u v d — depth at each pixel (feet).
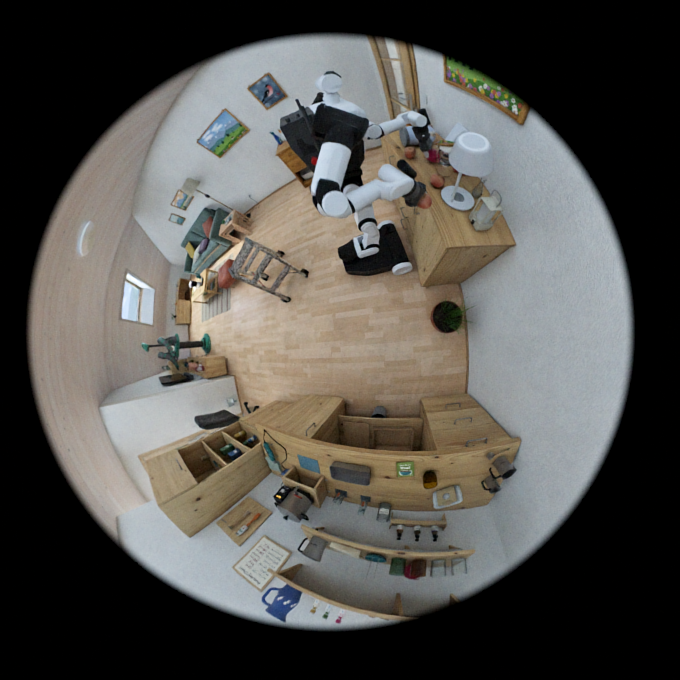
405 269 4.138
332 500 2.363
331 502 2.301
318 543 0.964
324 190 0.981
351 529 1.497
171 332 10.915
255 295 7.332
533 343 1.100
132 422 2.457
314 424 3.395
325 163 0.822
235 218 6.507
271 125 2.585
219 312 9.118
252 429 4.163
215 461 2.681
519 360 1.421
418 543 0.826
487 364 2.501
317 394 5.886
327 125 0.554
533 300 1.037
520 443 0.948
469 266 2.280
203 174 3.886
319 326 5.767
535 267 0.863
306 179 5.591
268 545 1.002
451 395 3.595
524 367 1.281
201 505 1.240
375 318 4.897
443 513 1.272
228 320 8.568
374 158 4.370
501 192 0.879
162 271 9.027
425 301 4.198
